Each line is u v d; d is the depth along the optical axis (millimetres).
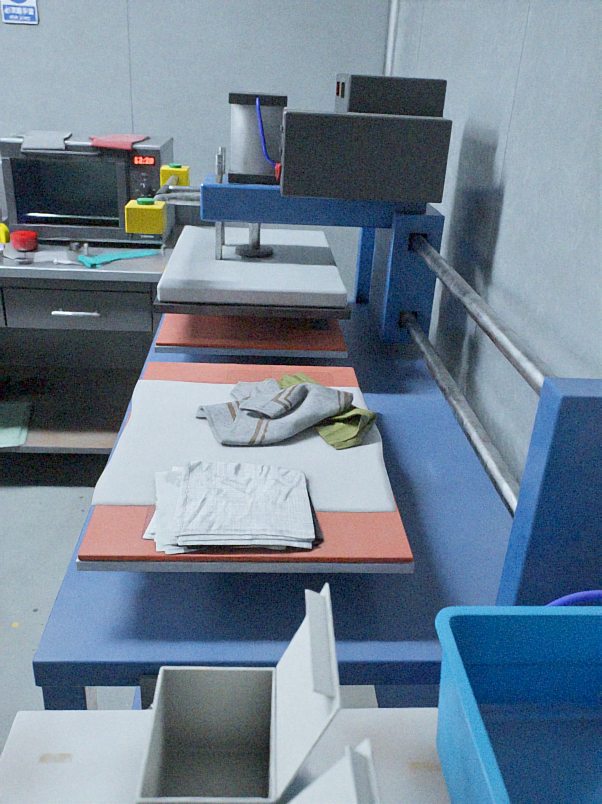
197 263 1571
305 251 1727
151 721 559
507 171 1417
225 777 629
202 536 842
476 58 1635
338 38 2615
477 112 1618
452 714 598
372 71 2669
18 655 1790
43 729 668
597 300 1036
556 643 641
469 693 543
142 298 2187
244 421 1119
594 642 643
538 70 1273
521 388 1317
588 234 1068
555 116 1196
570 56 1144
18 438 2408
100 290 2178
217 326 1560
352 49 2634
